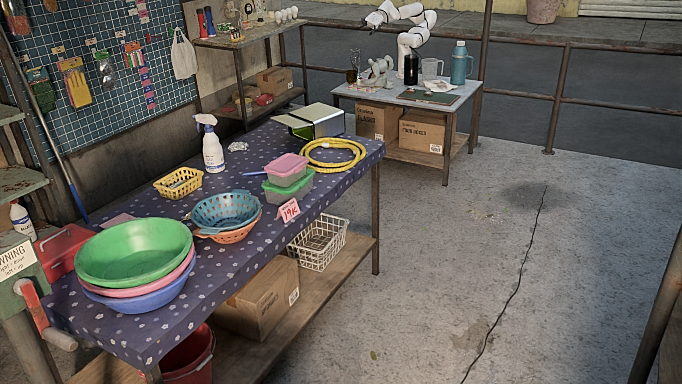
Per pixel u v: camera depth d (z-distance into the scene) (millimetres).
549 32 6560
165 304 1451
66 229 1636
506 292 2572
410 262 2807
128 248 1559
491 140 4136
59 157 2864
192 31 3787
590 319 2397
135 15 3292
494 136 4206
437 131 3549
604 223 3067
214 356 1967
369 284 2660
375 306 2517
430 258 2831
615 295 2531
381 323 2416
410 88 3566
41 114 2767
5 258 974
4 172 2770
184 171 2173
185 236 1503
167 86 3635
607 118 4434
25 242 1000
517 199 3337
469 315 2441
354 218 3210
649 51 3291
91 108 3165
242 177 2107
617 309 2448
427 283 2651
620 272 2678
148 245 1576
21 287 990
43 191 3026
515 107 4743
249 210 1776
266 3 4439
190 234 1485
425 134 3602
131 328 1382
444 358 2223
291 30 7843
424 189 3493
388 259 2836
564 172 3628
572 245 2891
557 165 3723
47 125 2953
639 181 3481
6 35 2671
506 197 3363
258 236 1733
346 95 3569
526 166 3727
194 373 1692
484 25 3610
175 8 3551
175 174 2154
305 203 1909
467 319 2419
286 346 2018
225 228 1609
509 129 4316
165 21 3502
